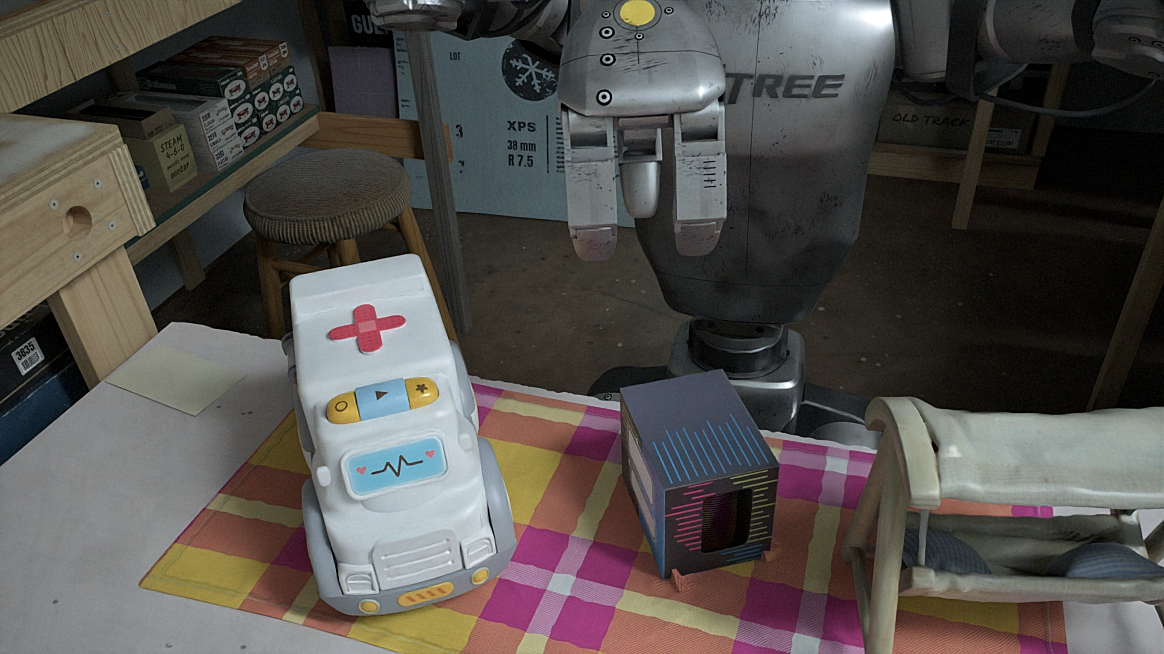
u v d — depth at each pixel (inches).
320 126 82.27
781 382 33.76
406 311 21.05
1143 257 64.67
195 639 20.25
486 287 95.71
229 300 96.28
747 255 29.91
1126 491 14.04
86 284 28.67
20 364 29.99
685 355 35.38
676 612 20.06
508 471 23.95
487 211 108.08
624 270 97.00
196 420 26.39
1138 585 16.47
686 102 17.85
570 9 26.67
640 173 21.12
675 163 18.42
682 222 18.80
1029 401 76.86
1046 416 15.49
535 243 102.60
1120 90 114.27
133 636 20.40
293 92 79.46
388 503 18.96
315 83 114.80
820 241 29.25
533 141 102.82
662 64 18.05
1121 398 76.56
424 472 18.89
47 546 22.73
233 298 96.56
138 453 25.36
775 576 20.71
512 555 20.46
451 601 20.66
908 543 18.60
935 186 108.58
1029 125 102.96
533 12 25.40
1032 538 19.26
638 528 22.11
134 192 28.87
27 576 21.97
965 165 96.06
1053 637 19.09
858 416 34.93
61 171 26.29
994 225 100.54
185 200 67.91
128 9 43.86
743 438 20.17
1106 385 70.25
